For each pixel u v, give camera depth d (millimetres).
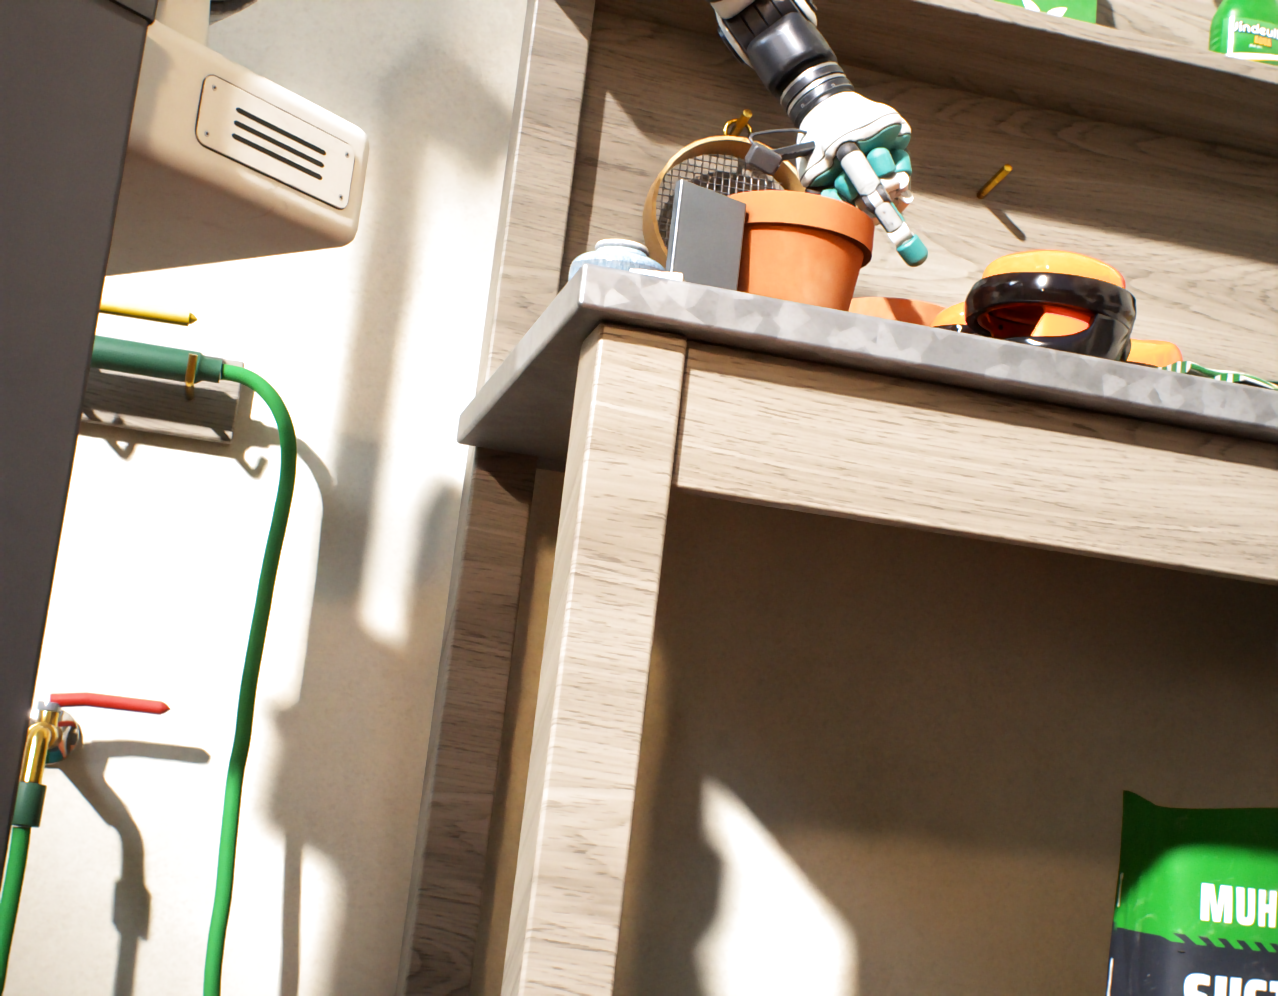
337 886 1608
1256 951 1460
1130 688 1832
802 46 1443
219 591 1617
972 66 1763
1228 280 1875
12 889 1419
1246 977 1454
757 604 1743
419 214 1711
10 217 841
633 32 1744
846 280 1287
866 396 1159
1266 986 1459
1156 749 1830
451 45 1742
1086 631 1828
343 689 1633
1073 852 1792
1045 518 1179
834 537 1773
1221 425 1200
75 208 871
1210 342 1860
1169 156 1878
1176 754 1835
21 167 846
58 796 1559
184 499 1620
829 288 1274
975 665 1793
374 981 1605
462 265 1715
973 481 1170
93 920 1553
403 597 1658
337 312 1678
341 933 1603
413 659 1652
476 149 1734
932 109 1815
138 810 1574
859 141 1412
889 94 1805
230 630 1615
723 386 1135
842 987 1713
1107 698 1824
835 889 1725
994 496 1172
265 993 1580
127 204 1046
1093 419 1198
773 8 1457
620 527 1095
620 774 1075
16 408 844
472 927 1553
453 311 1706
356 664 1639
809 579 1760
